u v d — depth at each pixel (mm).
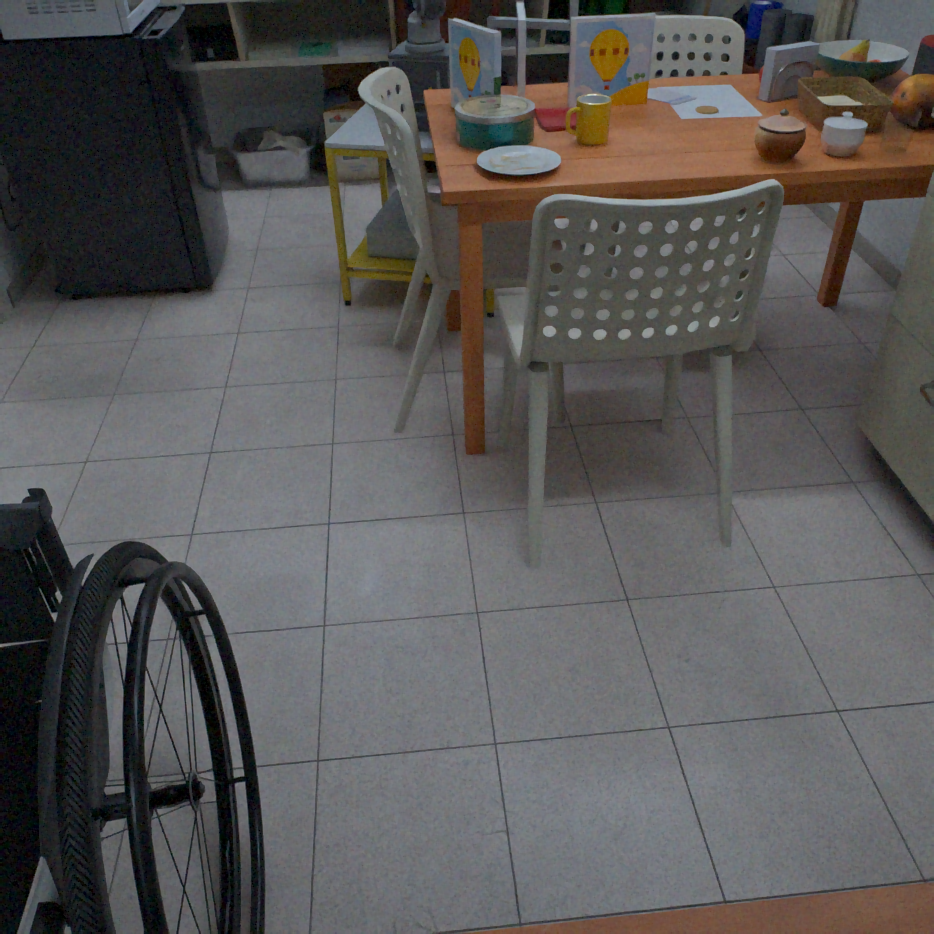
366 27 3955
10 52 2598
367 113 2931
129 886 1446
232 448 2402
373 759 1625
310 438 2431
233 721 1698
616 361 2718
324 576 2005
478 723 1682
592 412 2502
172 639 1869
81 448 2418
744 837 1490
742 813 1525
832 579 1963
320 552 2068
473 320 2106
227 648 1447
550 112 2251
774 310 2955
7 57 2605
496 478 2274
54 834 881
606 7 3733
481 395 2241
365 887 1437
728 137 2108
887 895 549
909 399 2009
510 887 1431
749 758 1610
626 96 2321
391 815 1536
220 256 3224
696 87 2451
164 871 1465
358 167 3979
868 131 2106
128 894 1436
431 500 2210
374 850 1486
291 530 2132
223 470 2326
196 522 2163
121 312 3046
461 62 2238
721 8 4052
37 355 2825
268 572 2019
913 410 1997
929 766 1589
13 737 1115
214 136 4187
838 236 2820
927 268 1903
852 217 2773
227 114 4132
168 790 1178
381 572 2011
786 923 537
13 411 2570
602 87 2301
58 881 875
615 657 1802
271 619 1905
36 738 1111
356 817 1534
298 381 2667
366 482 2272
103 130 2756
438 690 1746
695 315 1741
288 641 1854
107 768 1082
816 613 1884
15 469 2349
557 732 1663
